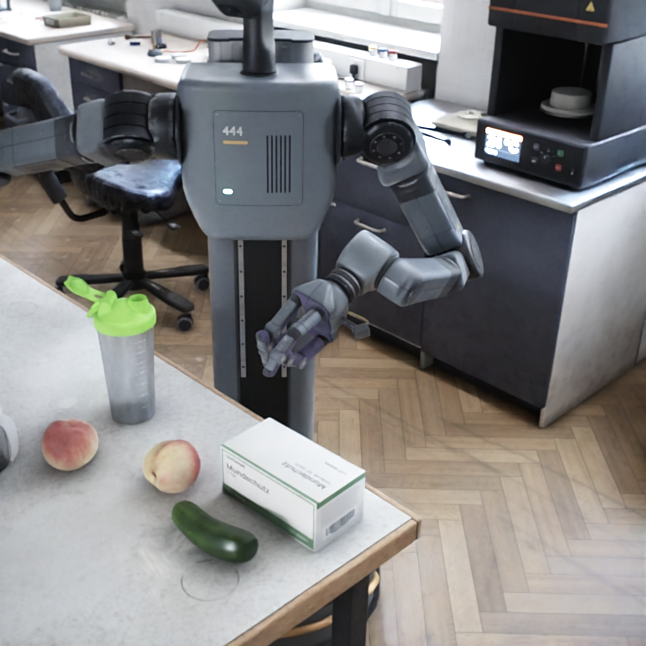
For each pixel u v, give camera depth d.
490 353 3.075
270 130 1.638
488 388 3.227
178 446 1.324
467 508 2.666
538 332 2.900
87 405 1.557
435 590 2.373
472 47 3.508
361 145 1.663
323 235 3.498
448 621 2.279
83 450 1.367
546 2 2.588
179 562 1.225
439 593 2.363
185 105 1.634
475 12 3.449
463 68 3.569
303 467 1.275
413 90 3.698
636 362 3.429
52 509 1.316
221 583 1.192
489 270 2.964
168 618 1.137
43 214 4.656
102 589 1.179
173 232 4.476
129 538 1.265
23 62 4.766
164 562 1.225
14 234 4.418
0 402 1.560
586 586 2.395
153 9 4.894
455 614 2.300
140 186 3.397
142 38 4.564
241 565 1.222
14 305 1.881
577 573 2.437
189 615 1.142
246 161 1.664
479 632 2.249
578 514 2.651
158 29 4.724
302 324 1.411
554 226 2.731
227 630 1.122
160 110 1.636
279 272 1.987
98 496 1.344
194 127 1.648
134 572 1.207
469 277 1.886
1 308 1.868
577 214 2.682
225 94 1.609
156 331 3.582
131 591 1.177
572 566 2.460
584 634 2.250
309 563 1.228
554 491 2.743
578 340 2.990
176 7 4.746
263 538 1.270
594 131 2.663
